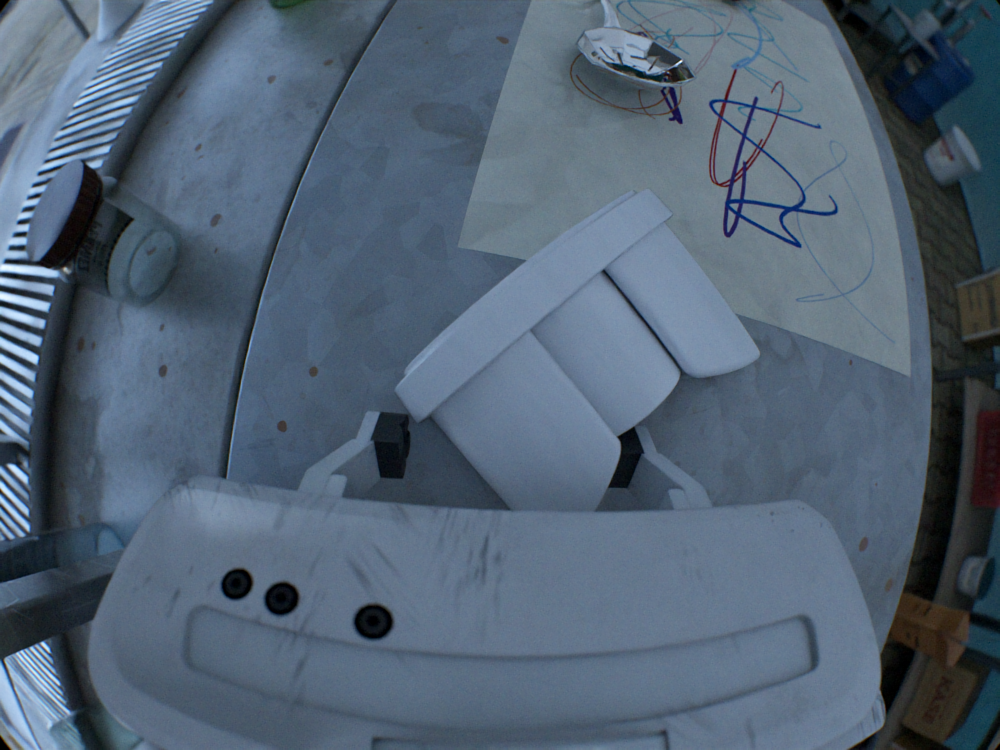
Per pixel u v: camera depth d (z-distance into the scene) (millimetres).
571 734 52
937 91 992
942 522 1027
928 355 180
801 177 188
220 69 275
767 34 209
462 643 67
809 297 178
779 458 167
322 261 170
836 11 1454
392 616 70
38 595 78
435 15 193
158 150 262
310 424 162
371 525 88
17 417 197
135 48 255
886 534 164
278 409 162
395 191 176
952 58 742
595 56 184
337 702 55
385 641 66
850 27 1434
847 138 198
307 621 66
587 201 178
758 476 166
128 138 249
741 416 169
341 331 167
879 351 177
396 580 77
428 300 170
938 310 1146
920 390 176
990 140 914
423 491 160
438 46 189
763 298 176
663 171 182
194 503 83
